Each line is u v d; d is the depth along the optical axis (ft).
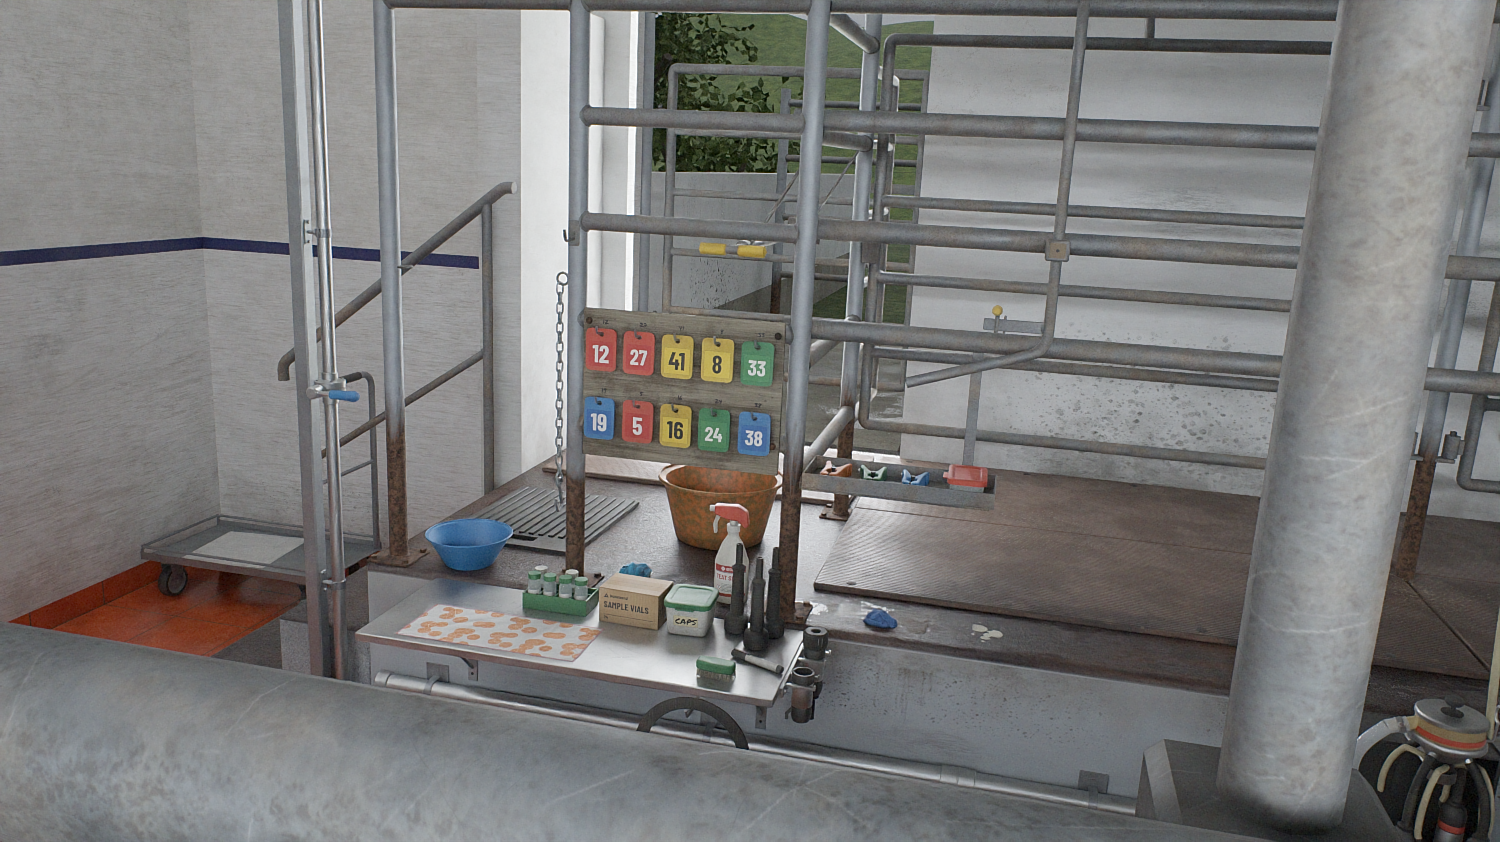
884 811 0.673
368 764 0.724
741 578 8.339
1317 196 0.680
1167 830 0.666
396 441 9.262
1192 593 9.436
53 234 12.916
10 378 12.551
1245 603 0.762
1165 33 11.797
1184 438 12.625
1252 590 0.745
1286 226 9.693
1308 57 11.517
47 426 13.098
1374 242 0.654
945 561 9.928
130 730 0.762
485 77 11.354
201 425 15.595
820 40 7.732
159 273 14.558
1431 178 0.642
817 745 8.713
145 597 14.486
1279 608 0.720
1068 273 12.556
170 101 14.449
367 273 14.745
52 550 13.343
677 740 0.755
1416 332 0.663
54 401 13.159
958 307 12.937
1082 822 0.670
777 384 8.296
